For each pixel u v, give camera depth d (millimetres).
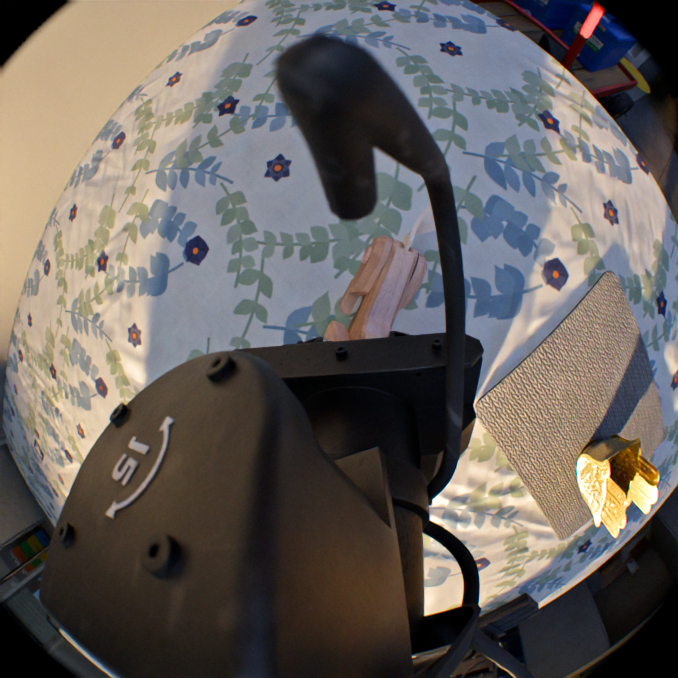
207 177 343
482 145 279
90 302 407
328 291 335
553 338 291
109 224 382
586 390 288
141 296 383
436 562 358
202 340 371
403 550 78
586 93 220
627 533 285
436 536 106
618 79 428
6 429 618
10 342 512
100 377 423
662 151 604
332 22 277
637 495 187
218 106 326
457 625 62
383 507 68
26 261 428
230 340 364
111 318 400
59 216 409
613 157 234
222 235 349
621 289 261
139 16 189
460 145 285
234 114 325
